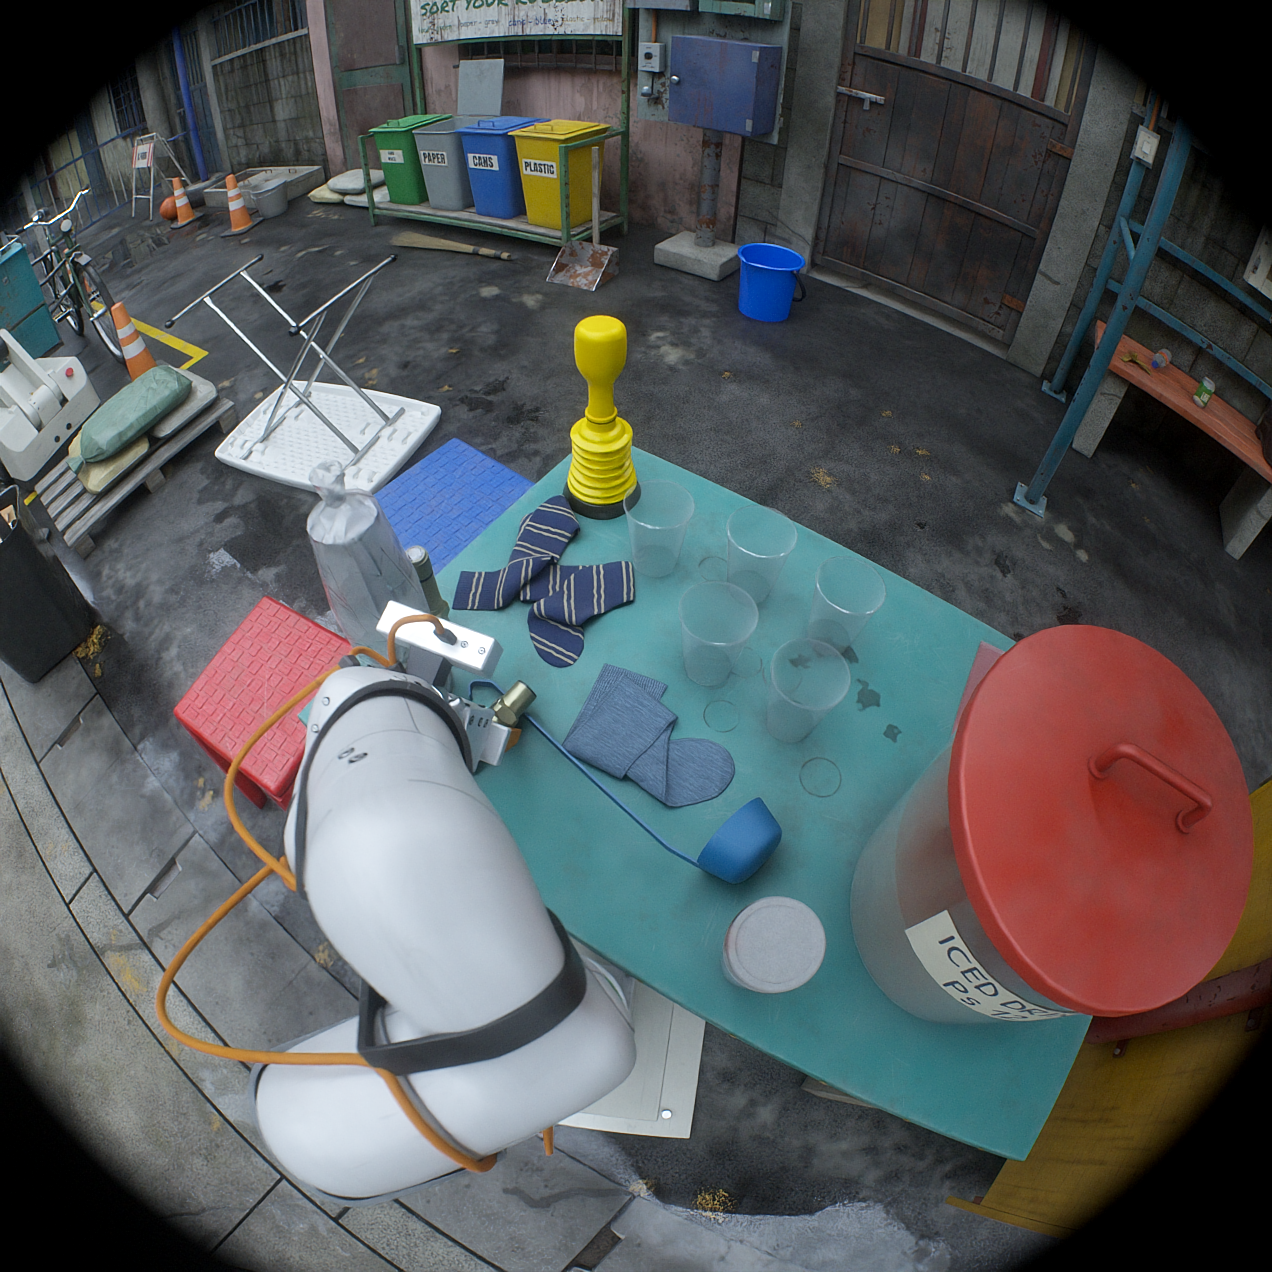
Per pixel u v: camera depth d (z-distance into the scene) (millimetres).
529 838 615
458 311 2559
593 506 839
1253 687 1552
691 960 551
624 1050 220
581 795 642
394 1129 183
